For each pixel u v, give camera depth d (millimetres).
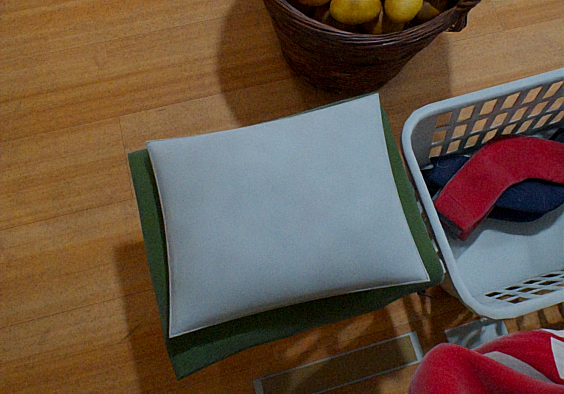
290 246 865
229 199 887
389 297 949
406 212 989
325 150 917
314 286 871
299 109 1369
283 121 967
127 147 1322
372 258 872
